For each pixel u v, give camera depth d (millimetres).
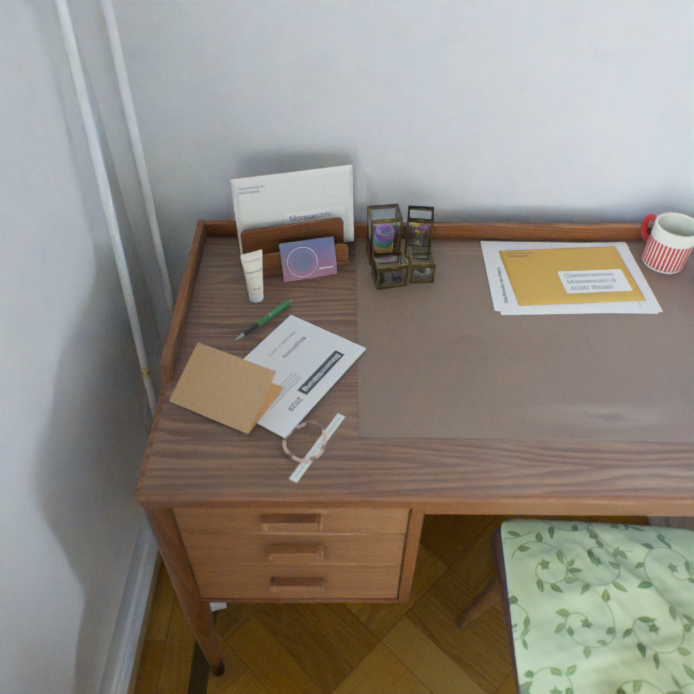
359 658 1520
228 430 1034
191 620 1255
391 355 1146
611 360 1144
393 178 1389
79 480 1196
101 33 1183
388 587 1166
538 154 1351
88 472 1238
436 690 1475
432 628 1569
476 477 979
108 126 1307
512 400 1079
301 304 1239
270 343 1164
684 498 959
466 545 1717
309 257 1278
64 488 1132
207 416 1045
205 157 1355
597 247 1353
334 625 1571
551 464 996
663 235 1260
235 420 1031
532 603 1123
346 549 1069
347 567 1113
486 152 1348
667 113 1291
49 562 1077
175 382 1101
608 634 1080
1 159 918
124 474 1444
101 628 1315
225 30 1179
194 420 1047
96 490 1279
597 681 1035
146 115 1291
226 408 1042
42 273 1043
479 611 1387
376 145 1336
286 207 1272
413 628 1569
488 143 1334
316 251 1277
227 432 1031
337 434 1030
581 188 1408
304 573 1128
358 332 1185
